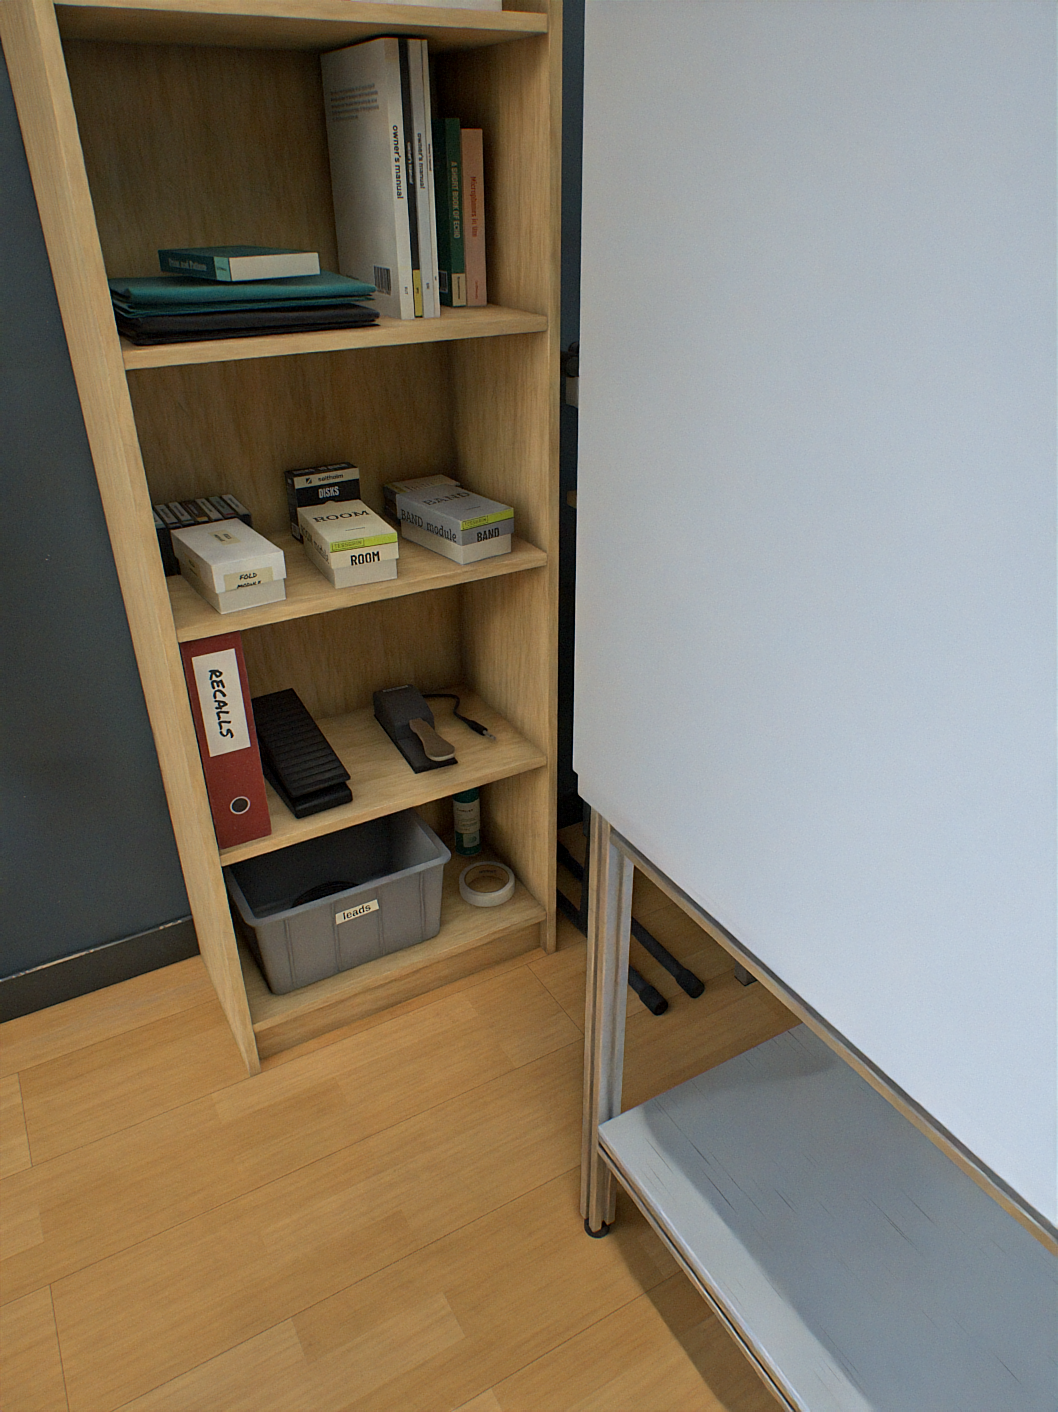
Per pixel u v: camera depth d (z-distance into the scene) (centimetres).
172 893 172.7
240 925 169.6
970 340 49.5
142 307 107.4
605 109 69.9
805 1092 123.8
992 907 57.0
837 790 66.0
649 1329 121.0
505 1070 155.9
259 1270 127.9
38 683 146.5
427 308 126.5
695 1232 107.7
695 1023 164.1
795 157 56.3
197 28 106.4
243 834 138.1
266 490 149.0
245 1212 135.0
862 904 66.6
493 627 164.6
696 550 73.0
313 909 151.2
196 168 127.2
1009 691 52.5
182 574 134.7
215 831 136.3
